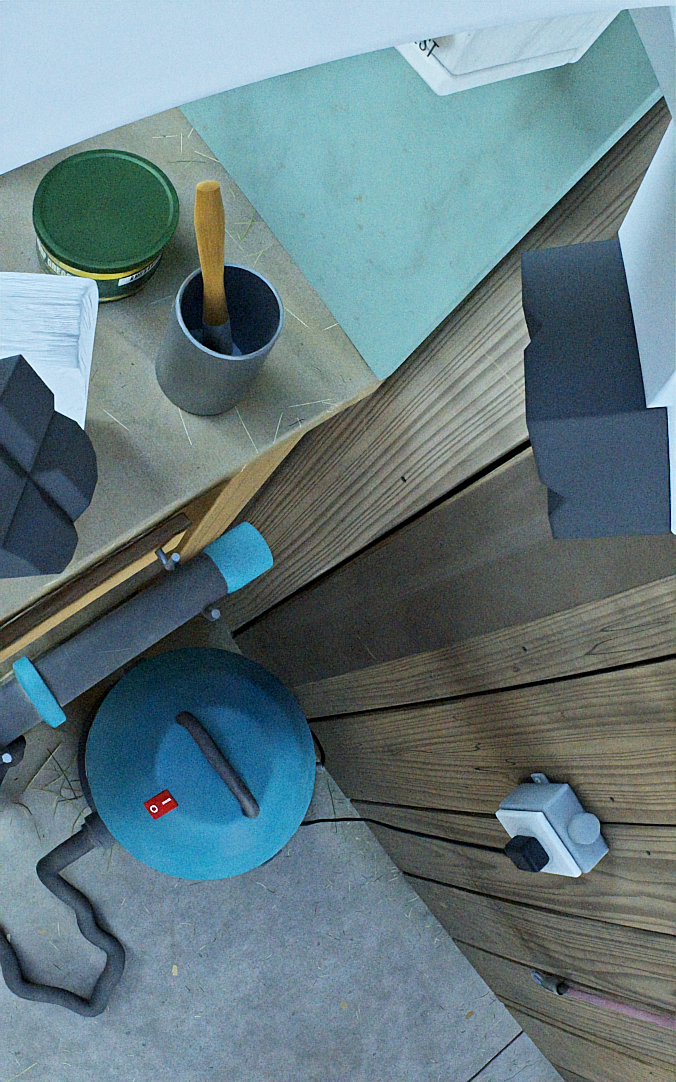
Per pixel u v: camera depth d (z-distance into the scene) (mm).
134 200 560
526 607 686
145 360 594
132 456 574
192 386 555
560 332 56
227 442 601
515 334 530
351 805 1460
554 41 313
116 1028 1218
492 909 1169
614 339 54
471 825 1049
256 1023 1299
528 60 323
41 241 533
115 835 1010
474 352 572
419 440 686
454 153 457
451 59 293
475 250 491
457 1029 1412
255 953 1334
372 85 474
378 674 1020
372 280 589
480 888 1159
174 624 572
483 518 670
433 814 1140
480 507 665
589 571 595
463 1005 1428
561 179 408
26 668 519
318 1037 1326
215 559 585
